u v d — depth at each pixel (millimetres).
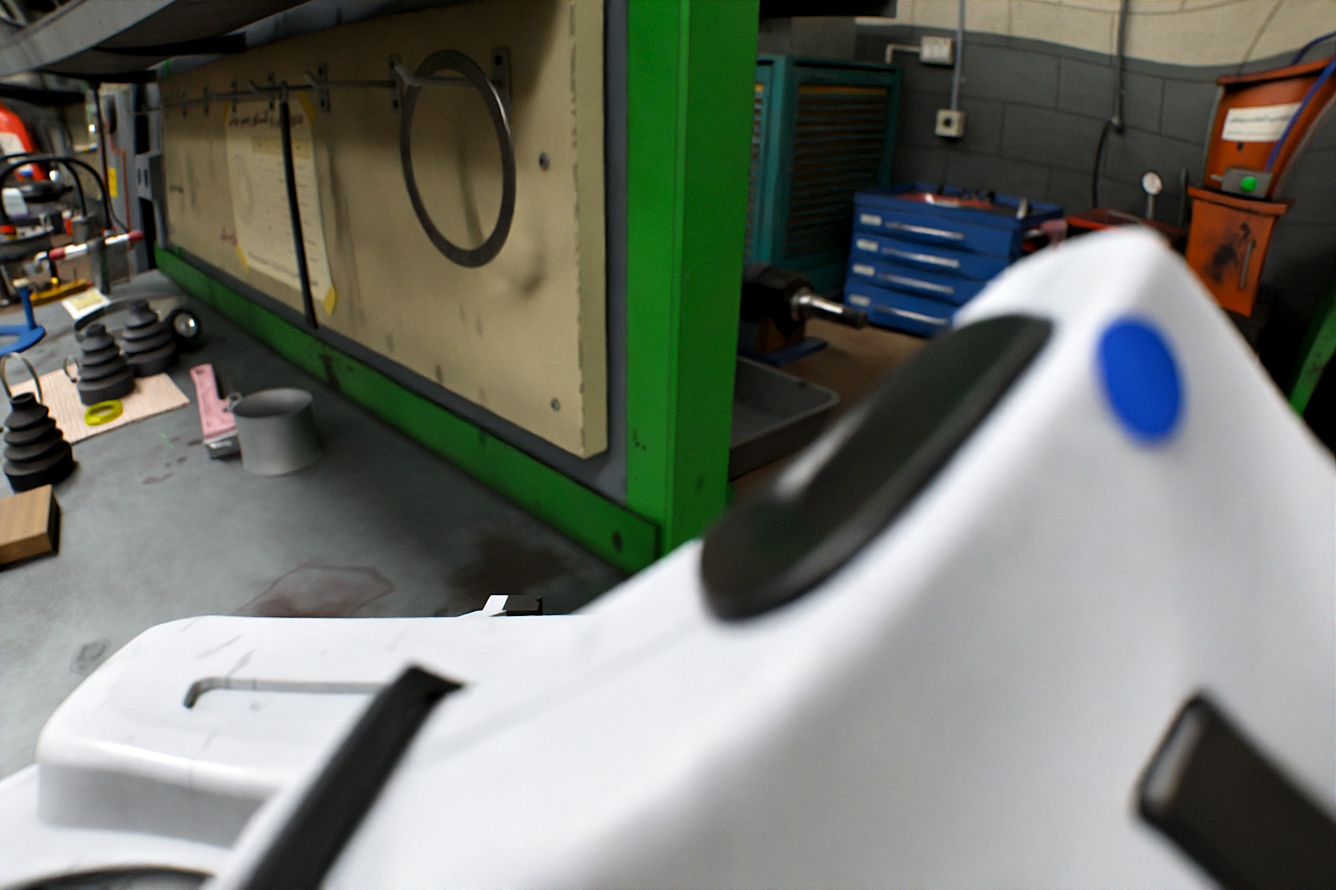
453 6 502
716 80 442
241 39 855
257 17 700
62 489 689
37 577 555
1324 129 1906
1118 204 2404
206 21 624
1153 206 2191
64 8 521
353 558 610
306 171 748
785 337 1060
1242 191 1592
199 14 556
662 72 432
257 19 723
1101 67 2261
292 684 129
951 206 2320
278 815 57
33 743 405
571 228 484
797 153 2445
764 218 2486
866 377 987
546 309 529
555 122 464
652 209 471
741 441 698
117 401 880
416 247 633
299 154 750
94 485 701
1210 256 1711
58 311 1287
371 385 836
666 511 552
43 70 1131
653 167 460
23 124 3849
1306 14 1891
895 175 2974
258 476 728
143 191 1320
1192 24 2010
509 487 683
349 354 865
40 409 684
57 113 2505
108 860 89
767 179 2432
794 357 1036
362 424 837
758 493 62
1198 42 2012
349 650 144
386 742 55
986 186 2733
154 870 86
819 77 2394
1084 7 2213
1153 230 1921
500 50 477
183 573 583
